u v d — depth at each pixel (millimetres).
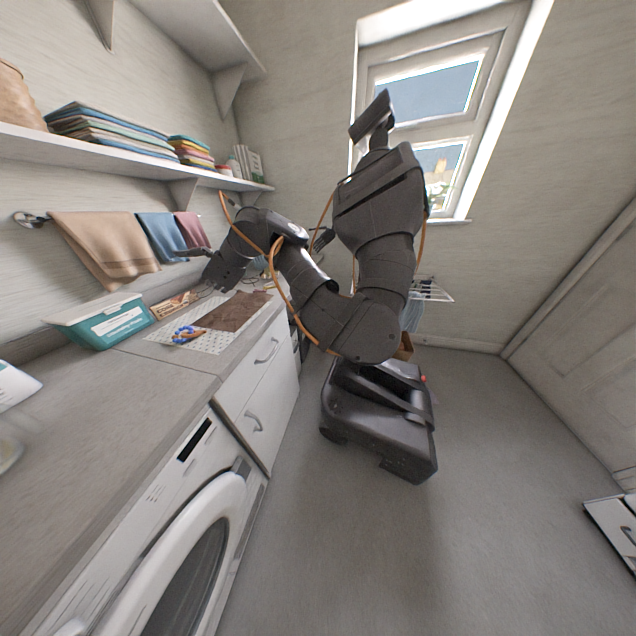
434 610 566
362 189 272
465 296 1313
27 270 464
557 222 960
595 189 859
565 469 843
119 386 385
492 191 963
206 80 894
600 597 570
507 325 1346
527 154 858
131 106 629
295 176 1187
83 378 411
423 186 234
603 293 919
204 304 728
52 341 506
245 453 602
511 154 872
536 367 1199
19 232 448
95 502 226
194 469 393
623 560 626
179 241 759
